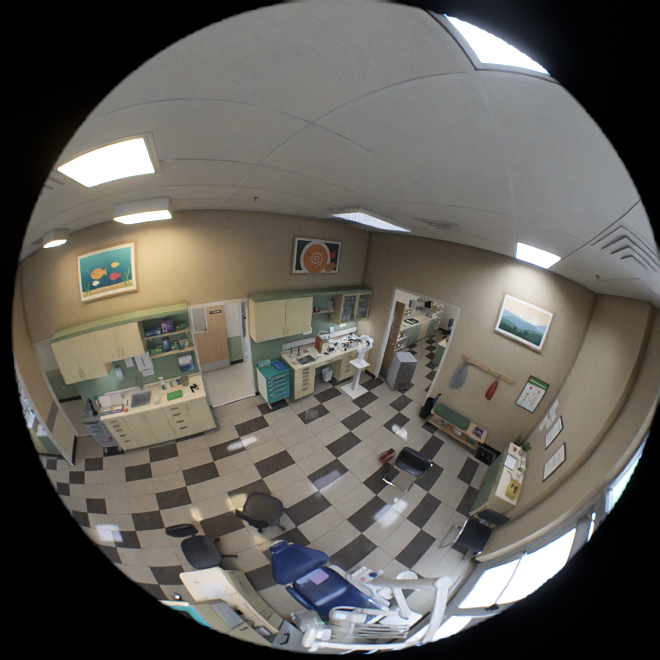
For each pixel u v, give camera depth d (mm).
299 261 3532
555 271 1704
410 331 6793
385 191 1297
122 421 1558
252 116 401
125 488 1025
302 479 2424
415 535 1576
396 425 3683
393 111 367
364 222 2721
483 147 389
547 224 680
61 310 779
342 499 2181
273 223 2946
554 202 426
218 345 4331
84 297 1134
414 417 3914
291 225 3169
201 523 1291
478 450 2936
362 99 327
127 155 287
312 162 897
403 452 2252
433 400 3666
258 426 3233
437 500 2087
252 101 311
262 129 508
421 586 347
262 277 3206
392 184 1111
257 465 2490
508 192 623
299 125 504
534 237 1032
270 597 578
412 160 702
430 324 7963
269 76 205
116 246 1364
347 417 3802
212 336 4155
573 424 1007
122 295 1673
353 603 510
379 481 2501
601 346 895
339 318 4349
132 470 1393
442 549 1261
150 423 1946
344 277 4456
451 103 242
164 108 165
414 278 3856
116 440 1445
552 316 1917
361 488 2375
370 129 507
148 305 2033
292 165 944
